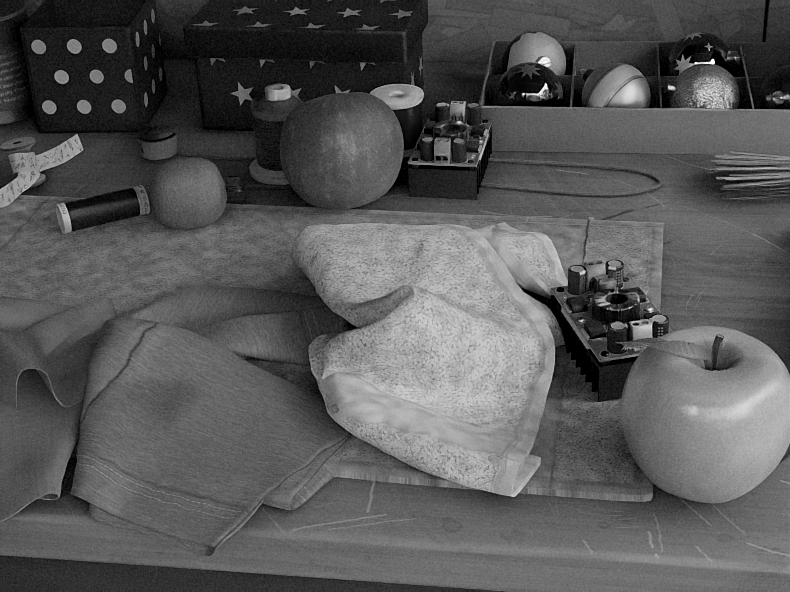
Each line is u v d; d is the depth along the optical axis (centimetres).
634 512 66.5
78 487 68.6
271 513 67.5
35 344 79.5
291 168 92.1
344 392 70.8
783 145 100.0
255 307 82.9
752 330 80.2
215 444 70.4
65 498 69.2
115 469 69.5
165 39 123.1
